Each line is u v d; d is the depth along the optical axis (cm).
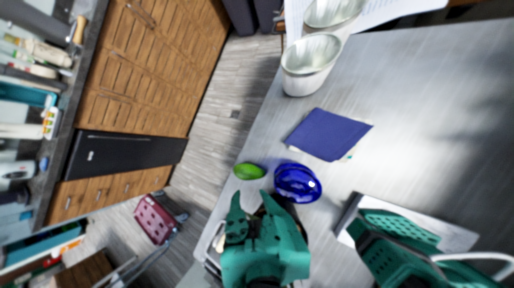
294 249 6.9
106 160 83.3
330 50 17.3
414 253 10.7
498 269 14.1
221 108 131.5
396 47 19.4
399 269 9.5
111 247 200.3
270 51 113.7
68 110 61.0
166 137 116.7
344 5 17.4
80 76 59.7
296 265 6.7
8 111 71.2
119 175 96.0
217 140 130.0
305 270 6.8
